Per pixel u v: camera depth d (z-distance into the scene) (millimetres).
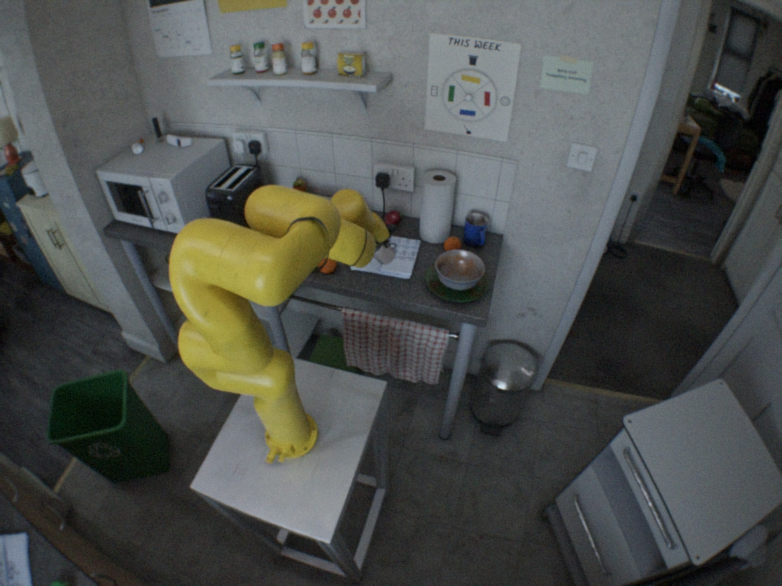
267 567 1359
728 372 1418
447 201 1330
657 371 2090
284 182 1618
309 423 925
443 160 1362
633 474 906
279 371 691
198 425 1820
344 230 728
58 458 1561
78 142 1269
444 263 1303
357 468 863
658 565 867
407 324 1379
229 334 530
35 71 981
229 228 492
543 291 1613
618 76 1012
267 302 481
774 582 737
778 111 1951
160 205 1367
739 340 1374
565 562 1379
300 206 550
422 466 1729
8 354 1990
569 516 1290
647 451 890
